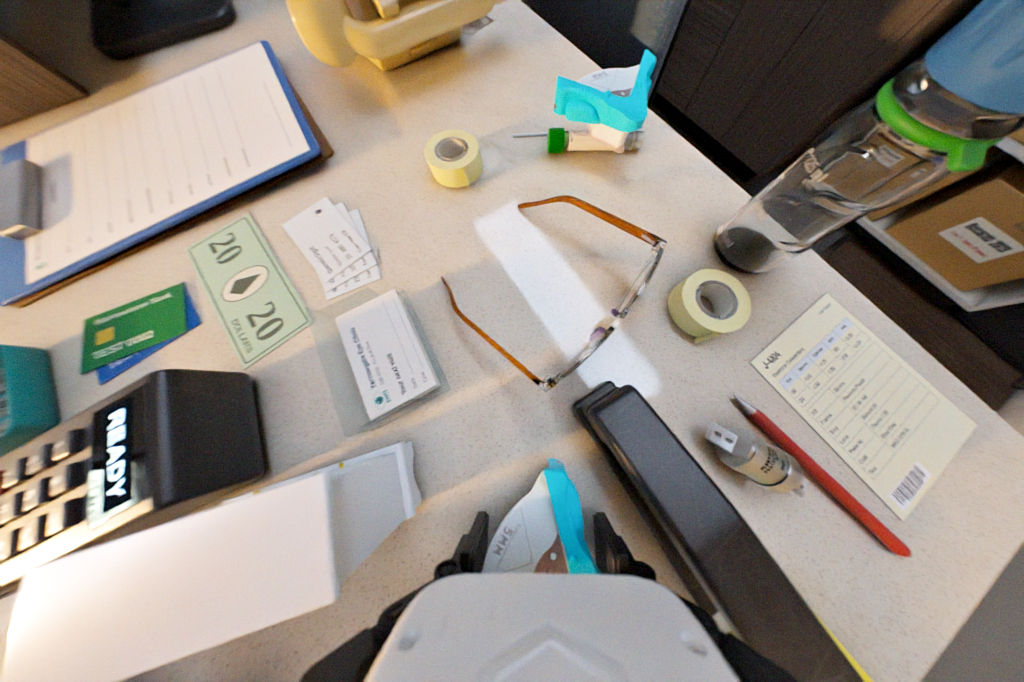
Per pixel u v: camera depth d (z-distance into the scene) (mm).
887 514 146
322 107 253
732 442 144
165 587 79
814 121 833
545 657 56
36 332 183
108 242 194
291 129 220
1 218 194
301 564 81
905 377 169
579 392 169
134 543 83
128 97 242
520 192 219
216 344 180
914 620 132
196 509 149
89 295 192
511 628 62
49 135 232
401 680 52
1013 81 77
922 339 931
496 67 271
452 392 169
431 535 145
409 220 211
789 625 85
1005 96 80
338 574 82
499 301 189
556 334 181
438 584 77
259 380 172
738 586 88
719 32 900
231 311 186
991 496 149
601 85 194
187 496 114
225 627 76
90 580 80
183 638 75
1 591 114
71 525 109
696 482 102
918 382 168
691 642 61
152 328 181
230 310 187
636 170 226
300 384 171
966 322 932
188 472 117
